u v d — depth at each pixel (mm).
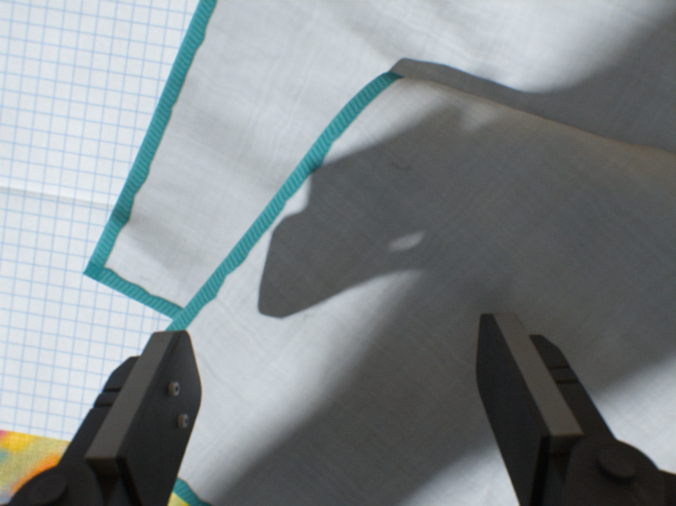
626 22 131
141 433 87
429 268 137
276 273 140
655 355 140
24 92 148
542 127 129
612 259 131
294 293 139
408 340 143
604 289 134
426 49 144
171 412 101
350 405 146
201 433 152
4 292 153
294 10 144
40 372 154
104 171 149
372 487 151
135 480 84
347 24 144
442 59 144
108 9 146
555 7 134
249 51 145
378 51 144
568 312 136
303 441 151
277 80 145
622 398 144
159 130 147
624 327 137
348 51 144
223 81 146
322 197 137
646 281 132
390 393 145
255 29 145
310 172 137
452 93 134
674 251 128
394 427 147
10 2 146
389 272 138
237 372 146
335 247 137
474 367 142
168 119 147
